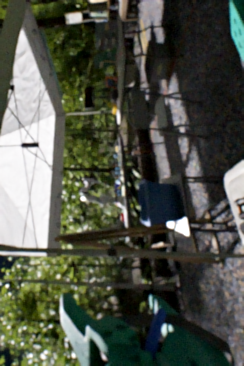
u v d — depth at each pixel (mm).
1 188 3717
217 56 2170
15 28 2856
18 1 3134
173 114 3610
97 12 6128
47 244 4369
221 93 2122
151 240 4570
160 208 1853
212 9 2211
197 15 2536
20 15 2976
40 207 4483
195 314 3146
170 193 1887
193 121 2800
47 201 4704
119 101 3800
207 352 131
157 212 1844
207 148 2491
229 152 2057
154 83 4717
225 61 2034
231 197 556
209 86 2192
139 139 5594
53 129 5589
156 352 117
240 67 1825
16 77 3926
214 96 2268
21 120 4597
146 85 5566
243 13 116
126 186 4033
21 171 4357
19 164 4376
